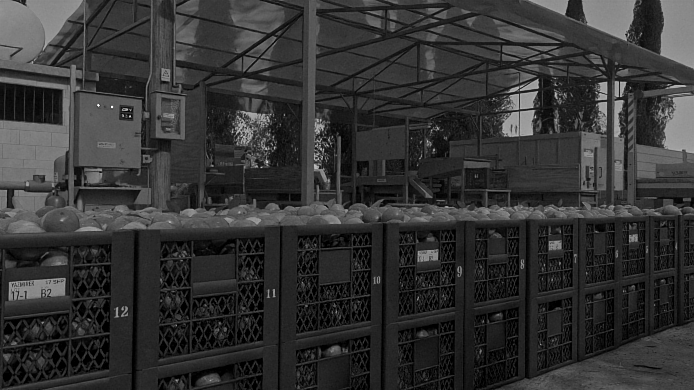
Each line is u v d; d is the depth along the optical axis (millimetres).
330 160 18386
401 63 13003
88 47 9318
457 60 13130
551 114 24102
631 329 2804
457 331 1929
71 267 1146
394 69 13249
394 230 1737
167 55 5929
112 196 5608
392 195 9971
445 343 1905
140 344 1243
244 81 12955
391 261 1729
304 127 5097
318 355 1564
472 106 21938
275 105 14466
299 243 1587
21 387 1091
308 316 1551
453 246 1928
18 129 8137
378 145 9336
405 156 8881
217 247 1580
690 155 7851
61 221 1190
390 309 1726
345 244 1712
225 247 1478
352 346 1782
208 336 1412
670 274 3096
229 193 9205
